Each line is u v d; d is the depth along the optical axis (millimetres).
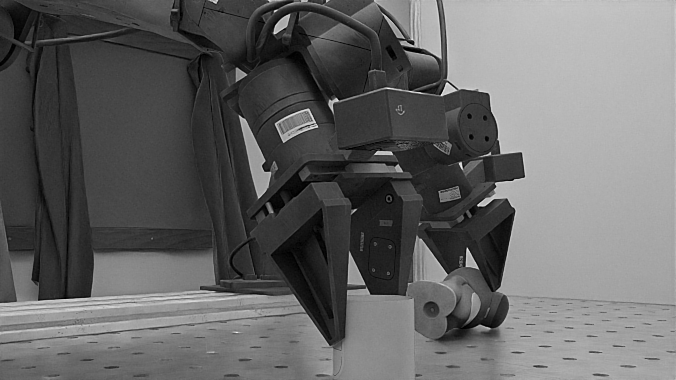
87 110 1881
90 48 1900
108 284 1904
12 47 613
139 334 769
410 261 491
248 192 1967
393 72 493
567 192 1211
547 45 1256
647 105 1116
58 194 1594
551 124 1241
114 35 678
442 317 699
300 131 474
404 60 487
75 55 1868
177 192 2063
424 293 710
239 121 2050
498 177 797
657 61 1108
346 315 442
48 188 1581
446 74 721
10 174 1726
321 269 451
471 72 1377
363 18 481
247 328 817
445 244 841
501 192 1310
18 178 1740
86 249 1612
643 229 1110
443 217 764
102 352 642
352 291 1064
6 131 1727
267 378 512
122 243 1921
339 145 436
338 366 446
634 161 1127
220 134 1992
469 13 1389
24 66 1769
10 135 1733
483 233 752
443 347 657
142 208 1978
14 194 1730
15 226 1727
